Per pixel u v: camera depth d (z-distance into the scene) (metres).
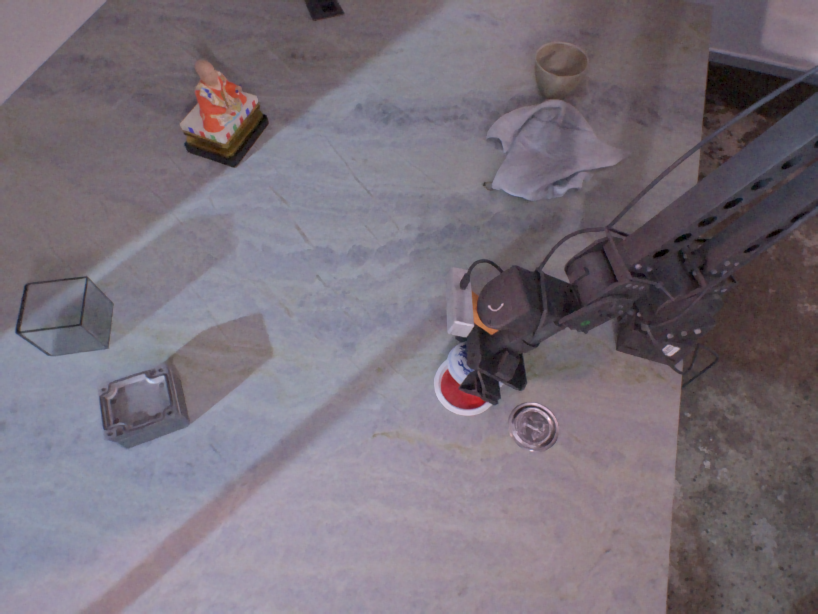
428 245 0.875
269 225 0.885
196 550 0.649
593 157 0.944
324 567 0.643
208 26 1.128
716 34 2.188
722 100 2.343
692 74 1.097
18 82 1.017
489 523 0.672
